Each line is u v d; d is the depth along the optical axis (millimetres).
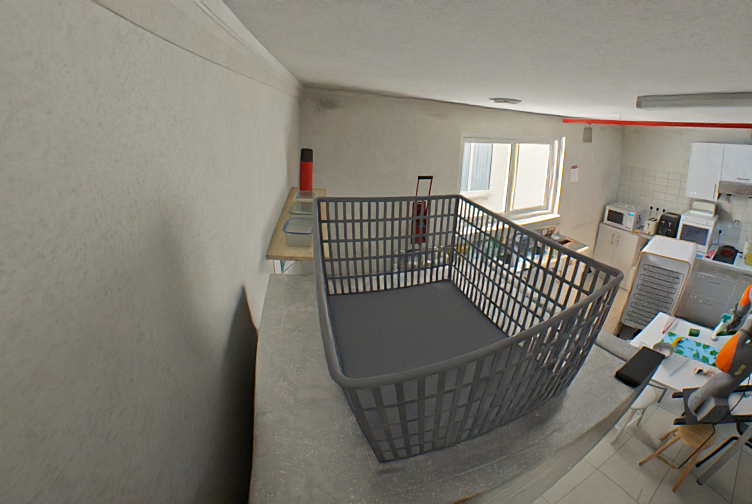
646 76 602
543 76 772
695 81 563
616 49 436
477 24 404
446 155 2348
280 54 708
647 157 3318
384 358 325
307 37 522
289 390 192
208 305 219
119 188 96
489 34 447
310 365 264
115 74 96
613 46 423
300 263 1690
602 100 1204
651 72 555
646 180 3272
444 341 390
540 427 182
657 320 1323
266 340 279
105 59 79
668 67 488
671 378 689
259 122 664
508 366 180
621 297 2648
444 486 83
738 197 2020
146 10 123
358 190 1991
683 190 2742
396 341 375
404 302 503
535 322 454
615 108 1542
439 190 2312
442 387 146
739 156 1933
